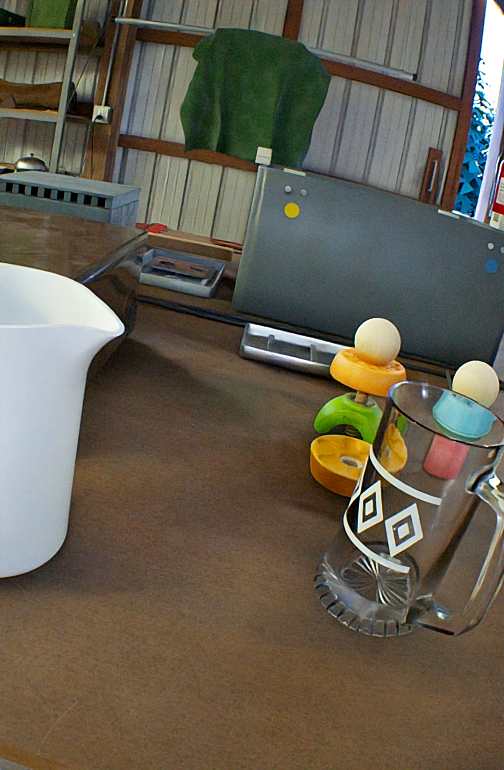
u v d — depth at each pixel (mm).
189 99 2912
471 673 293
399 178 3508
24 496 297
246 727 254
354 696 277
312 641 318
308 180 832
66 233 608
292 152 3010
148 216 3948
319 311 894
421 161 3420
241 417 588
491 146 3186
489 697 272
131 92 3666
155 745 238
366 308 876
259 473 494
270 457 522
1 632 289
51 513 318
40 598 320
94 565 356
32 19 3027
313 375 729
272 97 2844
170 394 610
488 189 3189
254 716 261
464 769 223
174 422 555
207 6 3364
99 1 3412
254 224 873
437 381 793
